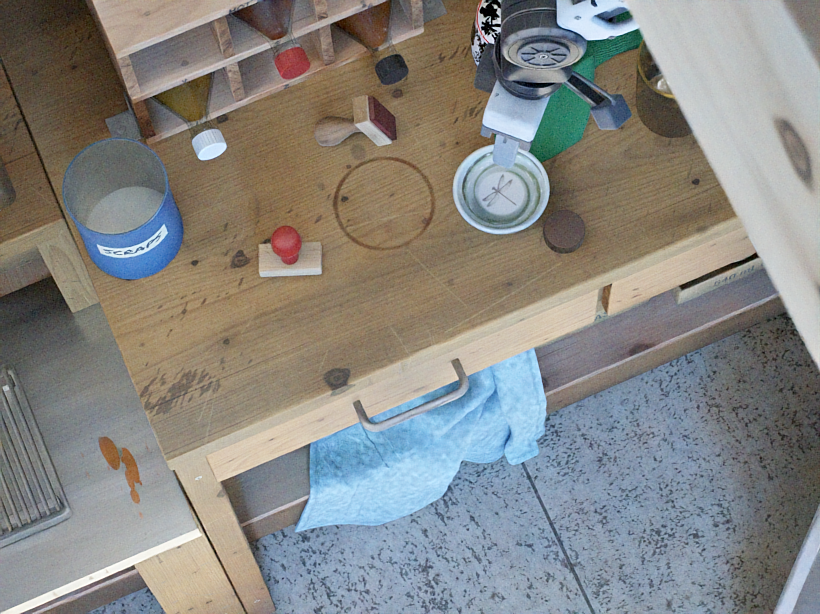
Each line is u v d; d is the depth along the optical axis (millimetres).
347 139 2251
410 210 2222
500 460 3062
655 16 698
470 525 3032
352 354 2172
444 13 2292
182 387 2166
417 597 3001
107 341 2462
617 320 2967
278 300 2194
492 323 2181
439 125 2252
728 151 680
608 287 2294
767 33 596
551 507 3037
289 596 3007
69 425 2430
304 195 2231
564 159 2235
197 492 2377
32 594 2367
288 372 2168
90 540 2385
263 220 2223
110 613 3008
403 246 2209
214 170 2244
